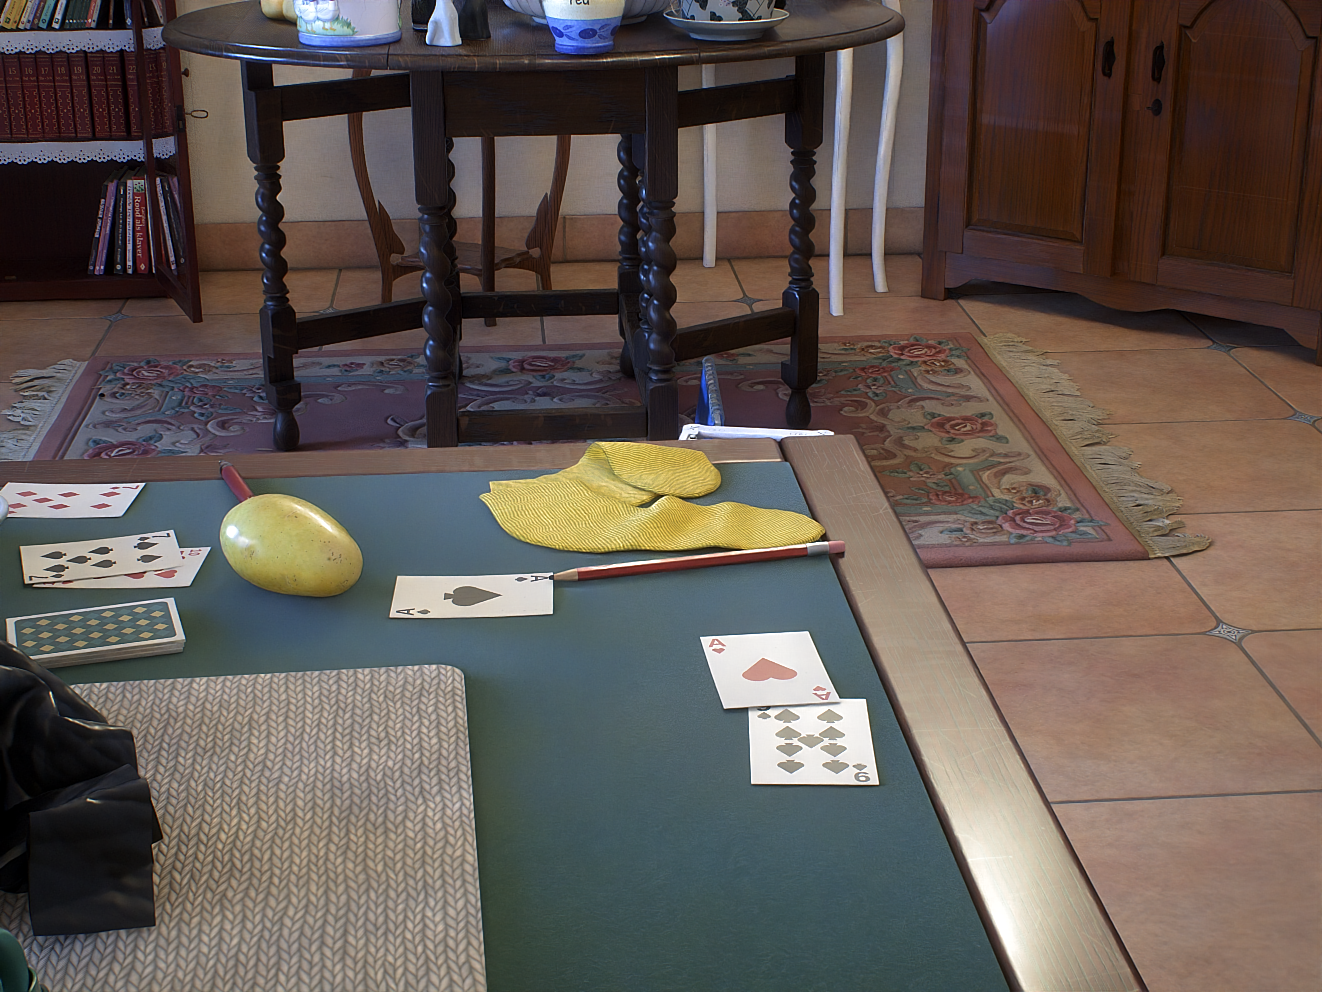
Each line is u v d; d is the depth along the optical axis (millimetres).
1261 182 3978
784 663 1067
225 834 898
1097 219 4204
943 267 4475
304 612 1132
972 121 4316
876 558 1200
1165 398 3852
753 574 1180
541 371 3971
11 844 881
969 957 815
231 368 4003
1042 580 3044
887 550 1211
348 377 3944
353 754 966
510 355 4074
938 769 959
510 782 950
